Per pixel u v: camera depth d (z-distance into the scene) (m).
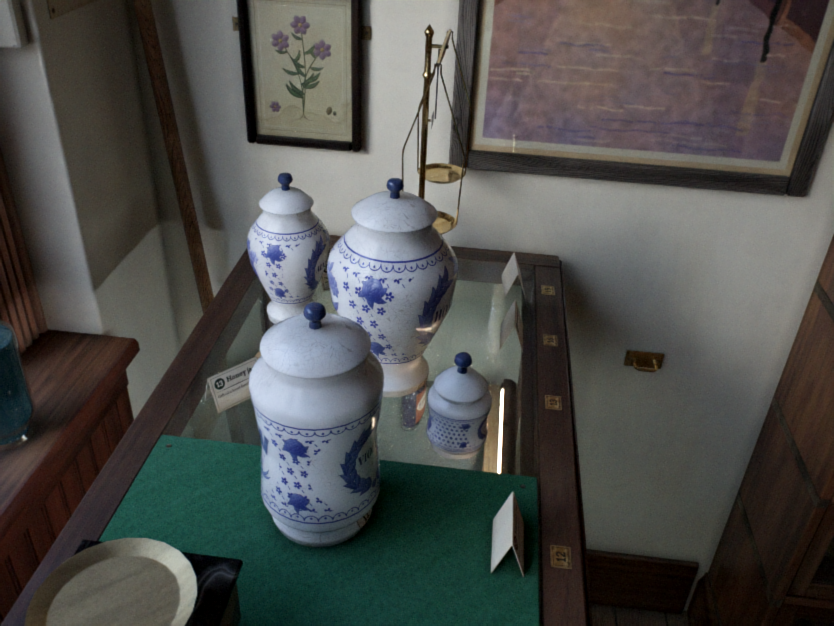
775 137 1.372
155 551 0.700
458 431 0.978
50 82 1.174
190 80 1.452
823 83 1.302
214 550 0.863
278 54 1.397
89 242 1.338
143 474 0.957
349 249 1.007
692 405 1.717
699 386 1.687
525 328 1.344
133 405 1.579
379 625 0.792
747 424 1.727
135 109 1.460
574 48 1.331
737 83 1.330
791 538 1.512
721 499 1.855
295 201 1.154
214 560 0.736
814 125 1.339
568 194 1.485
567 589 0.845
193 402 1.133
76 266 1.344
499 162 1.442
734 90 1.337
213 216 1.603
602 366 1.689
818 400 1.454
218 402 1.065
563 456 1.023
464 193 1.510
